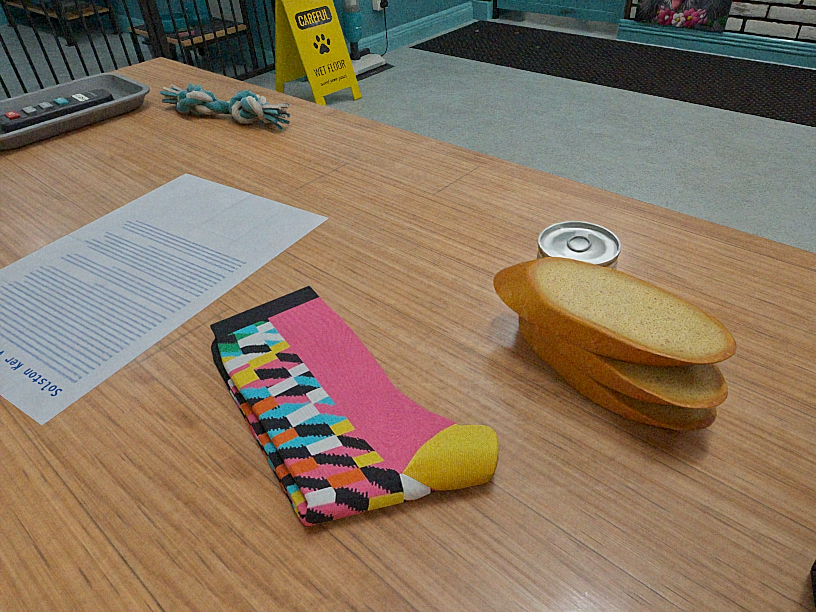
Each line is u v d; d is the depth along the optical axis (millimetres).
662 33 3403
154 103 848
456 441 325
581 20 4001
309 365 381
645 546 294
